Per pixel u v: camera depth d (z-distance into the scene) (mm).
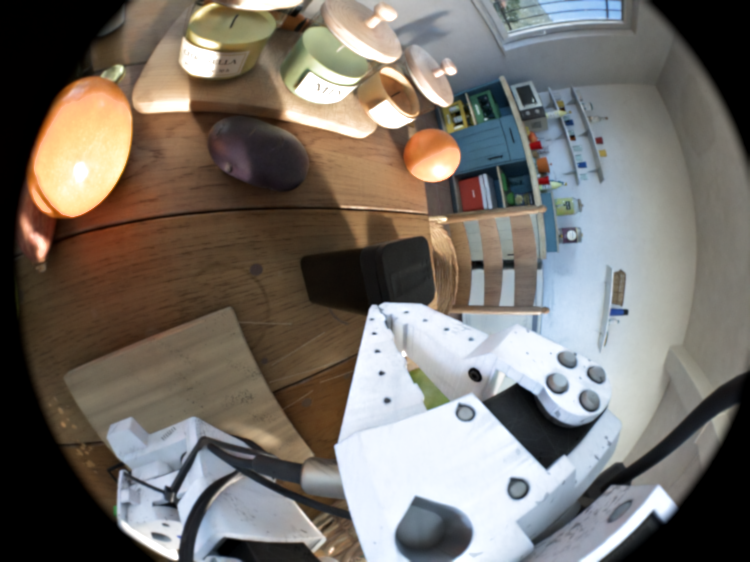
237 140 94
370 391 50
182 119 82
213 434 64
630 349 1235
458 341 66
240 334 119
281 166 119
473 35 902
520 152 1474
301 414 159
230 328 115
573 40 562
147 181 73
